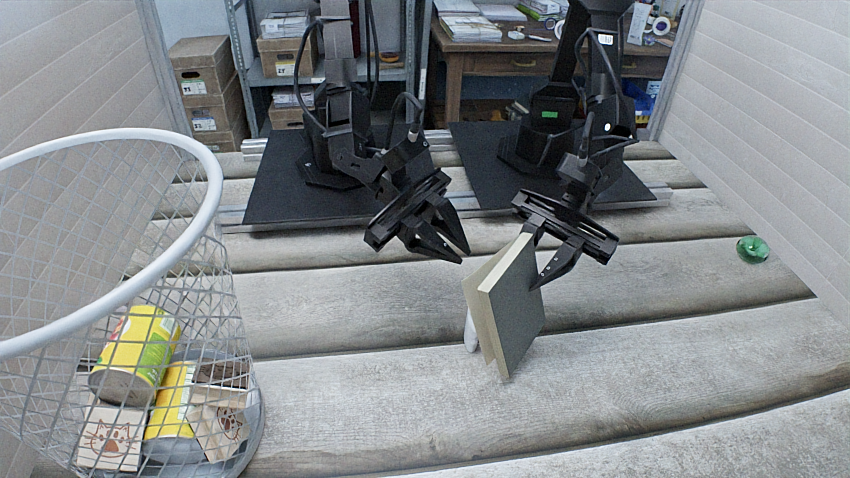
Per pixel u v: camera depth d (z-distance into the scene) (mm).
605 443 533
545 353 641
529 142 937
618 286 750
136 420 453
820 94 695
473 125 1116
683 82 1062
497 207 844
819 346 646
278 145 1015
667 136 1148
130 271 747
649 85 2782
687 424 551
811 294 739
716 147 973
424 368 618
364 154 624
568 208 568
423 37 2164
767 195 839
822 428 535
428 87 2677
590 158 591
